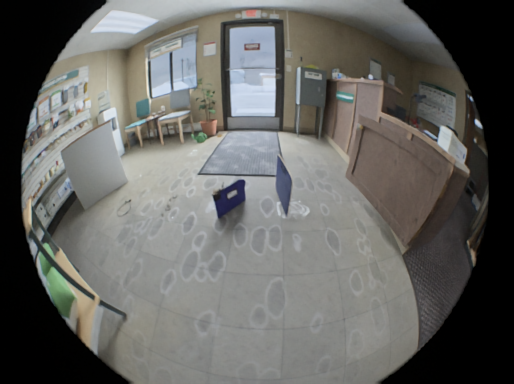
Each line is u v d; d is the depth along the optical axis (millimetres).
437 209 409
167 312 492
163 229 953
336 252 803
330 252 809
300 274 716
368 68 1750
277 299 608
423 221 464
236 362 317
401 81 1634
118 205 1117
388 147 739
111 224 913
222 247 872
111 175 1244
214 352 354
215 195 949
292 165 1672
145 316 429
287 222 1031
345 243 847
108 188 1243
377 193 894
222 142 2254
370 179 960
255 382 211
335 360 256
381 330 298
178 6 856
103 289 443
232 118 2701
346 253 785
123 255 713
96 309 196
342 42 1571
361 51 1573
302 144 2199
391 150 717
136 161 1916
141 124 2270
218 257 814
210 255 822
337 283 636
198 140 2287
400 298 406
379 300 467
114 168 1258
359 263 708
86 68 750
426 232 528
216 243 894
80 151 806
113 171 1256
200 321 490
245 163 1697
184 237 915
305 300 588
